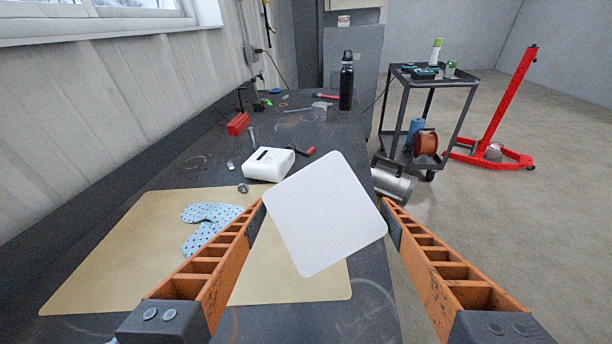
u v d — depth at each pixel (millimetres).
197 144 926
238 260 116
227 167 761
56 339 359
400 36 5043
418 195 1803
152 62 764
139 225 556
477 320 69
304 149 833
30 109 466
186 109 927
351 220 145
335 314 364
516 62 4520
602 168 1944
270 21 1956
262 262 449
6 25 503
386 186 1511
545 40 3895
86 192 539
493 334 65
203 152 863
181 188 677
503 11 4535
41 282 444
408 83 1437
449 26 4808
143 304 79
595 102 3101
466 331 68
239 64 1383
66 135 530
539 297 1125
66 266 472
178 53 885
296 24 2065
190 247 472
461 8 4598
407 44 5119
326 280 410
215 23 1170
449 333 77
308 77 2345
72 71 537
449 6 4605
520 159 1981
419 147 1794
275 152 701
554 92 3642
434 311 88
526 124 2741
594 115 2835
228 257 104
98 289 423
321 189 152
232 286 108
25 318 389
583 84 3262
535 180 1867
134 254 484
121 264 465
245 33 1431
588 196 1679
